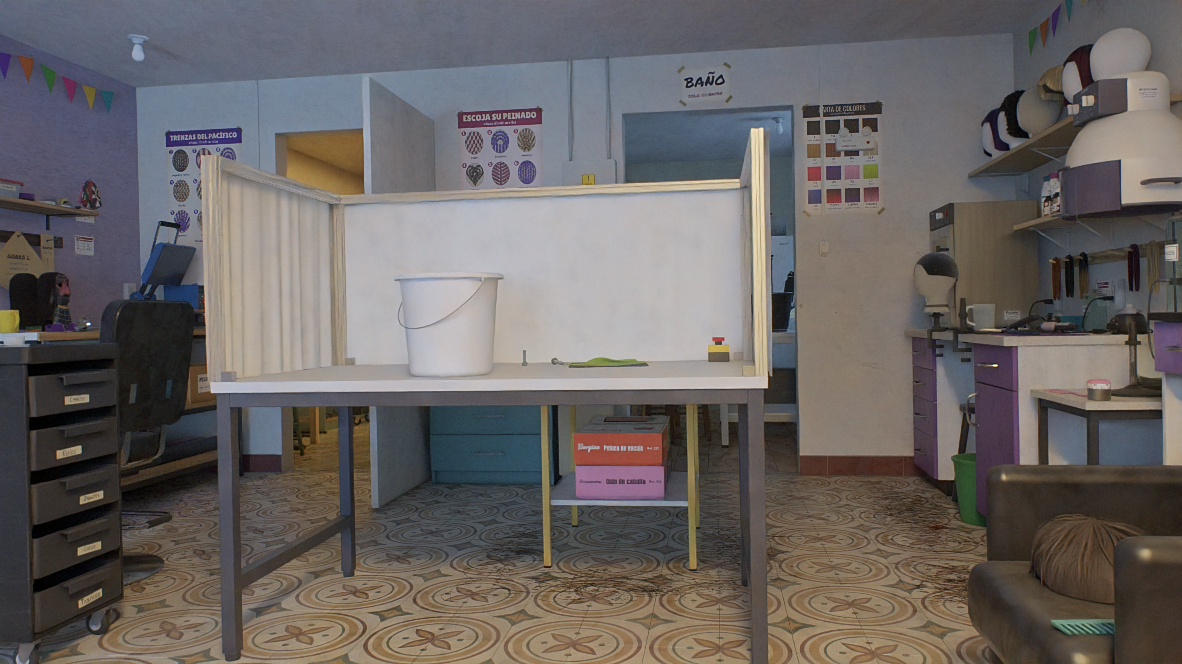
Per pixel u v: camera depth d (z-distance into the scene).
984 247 4.242
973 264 4.250
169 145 5.392
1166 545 1.105
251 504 4.390
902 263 4.782
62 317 4.250
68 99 4.849
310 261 2.950
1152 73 2.662
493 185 5.103
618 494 3.170
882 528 3.646
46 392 2.306
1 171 4.383
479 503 4.306
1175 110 3.060
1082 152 2.719
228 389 2.323
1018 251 4.220
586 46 4.777
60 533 2.344
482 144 5.110
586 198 3.024
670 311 2.987
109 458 2.591
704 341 2.976
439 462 4.796
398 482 4.459
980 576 1.558
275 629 2.583
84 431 2.405
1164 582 1.093
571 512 4.065
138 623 2.660
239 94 5.325
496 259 3.076
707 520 3.852
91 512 2.595
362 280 3.143
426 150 4.992
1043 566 1.444
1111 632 1.223
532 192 3.019
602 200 3.019
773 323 6.102
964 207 4.253
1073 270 3.837
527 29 4.478
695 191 2.973
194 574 3.172
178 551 3.501
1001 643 1.415
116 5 4.031
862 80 4.802
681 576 3.029
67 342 3.813
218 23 4.298
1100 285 3.678
